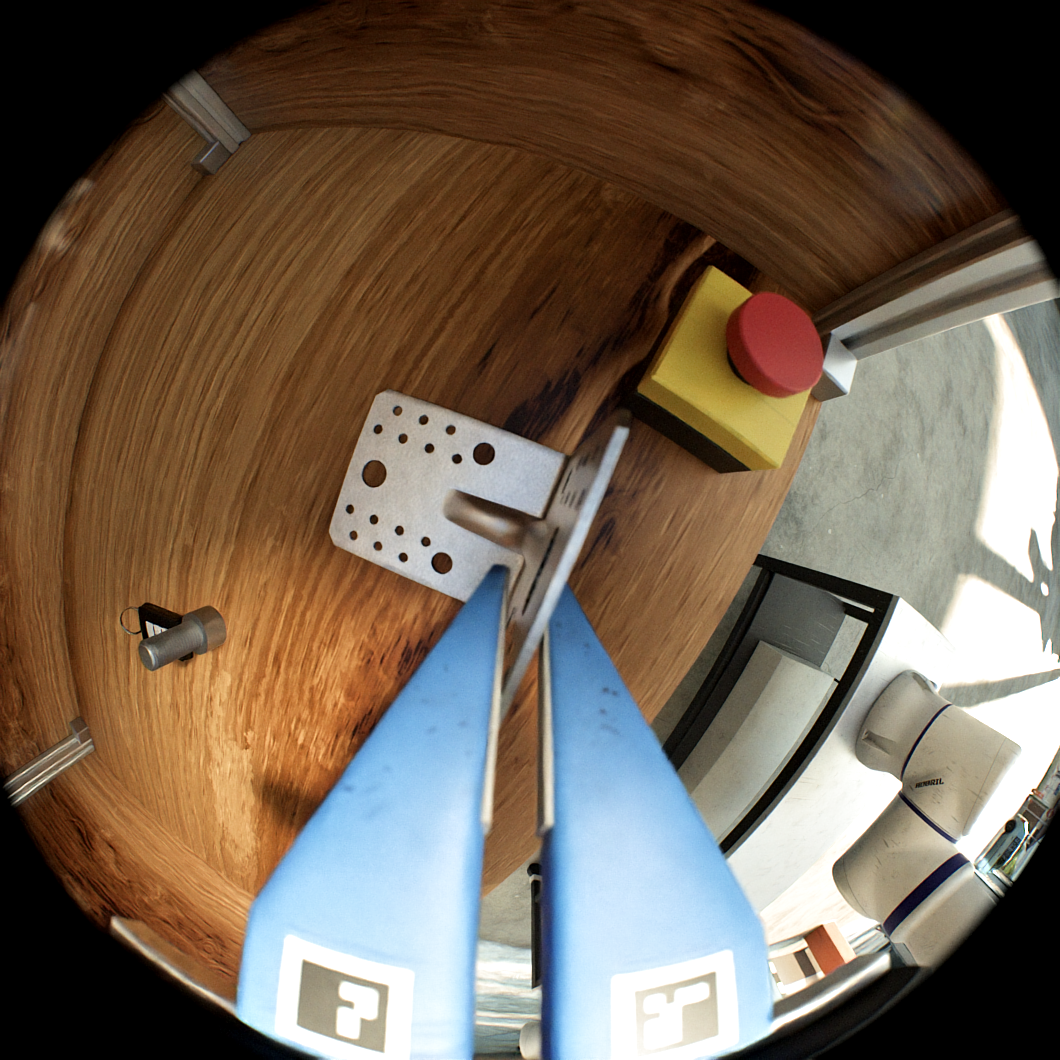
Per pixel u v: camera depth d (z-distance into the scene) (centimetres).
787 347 9.8
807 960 140.7
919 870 16.0
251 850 22.7
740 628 78.0
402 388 17.4
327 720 20.0
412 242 16.2
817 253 12.2
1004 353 81.3
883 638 39.0
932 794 22.3
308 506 18.2
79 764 17.8
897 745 33.4
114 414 16.7
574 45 5.9
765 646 73.8
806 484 93.8
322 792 21.0
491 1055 230.8
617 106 9.4
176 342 16.3
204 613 17.8
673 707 102.6
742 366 10.6
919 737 30.0
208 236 14.9
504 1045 209.1
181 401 17.0
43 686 14.6
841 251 10.9
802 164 7.6
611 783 5.2
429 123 13.5
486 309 16.9
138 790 22.6
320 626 19.1
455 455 17.9
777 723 69.3
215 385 17.0
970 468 92.6
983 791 14.5
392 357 17.2
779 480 18.2
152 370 16.4
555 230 16.2
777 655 68.6
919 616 38.8
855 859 27.1
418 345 17.1
